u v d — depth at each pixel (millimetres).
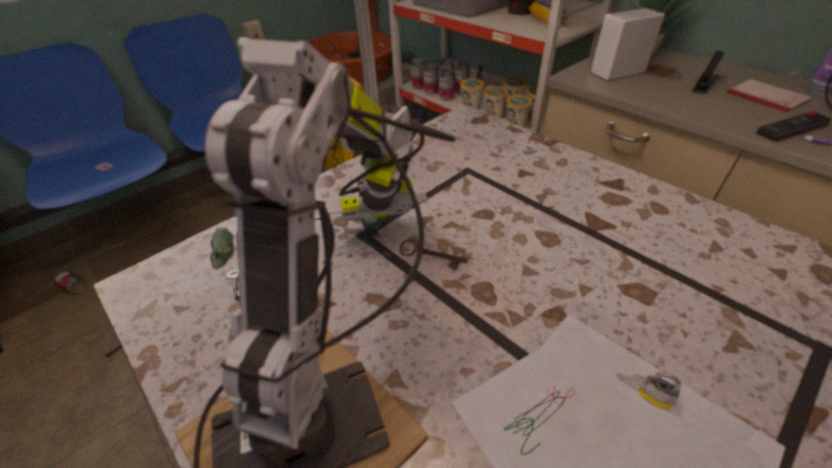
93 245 1886
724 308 656
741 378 568
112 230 1962
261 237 381
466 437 522
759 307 655
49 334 1523
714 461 491
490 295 692
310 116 346
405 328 649
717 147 920
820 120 867
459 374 587
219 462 492
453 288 706
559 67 1570
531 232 806
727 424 522
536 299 682
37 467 1177
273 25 2056
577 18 1403
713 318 642
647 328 633
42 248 1858
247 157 321
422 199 780
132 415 1282
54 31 1537
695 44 1210
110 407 1303
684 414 533
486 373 587
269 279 392
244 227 383
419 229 499
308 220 388
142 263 780
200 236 832
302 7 2108
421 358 608
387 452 503
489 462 500
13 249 1786
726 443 505
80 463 1181
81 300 1641
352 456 491
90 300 1639
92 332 1522
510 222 830
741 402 543
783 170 849
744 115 930
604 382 569
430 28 1972
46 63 1529
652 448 504
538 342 621
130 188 1982
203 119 1857
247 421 451
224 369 401
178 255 793
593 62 1125
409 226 832
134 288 733
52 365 1424
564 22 1374
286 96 414
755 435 511
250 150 319
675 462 492
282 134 324
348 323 660
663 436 514
